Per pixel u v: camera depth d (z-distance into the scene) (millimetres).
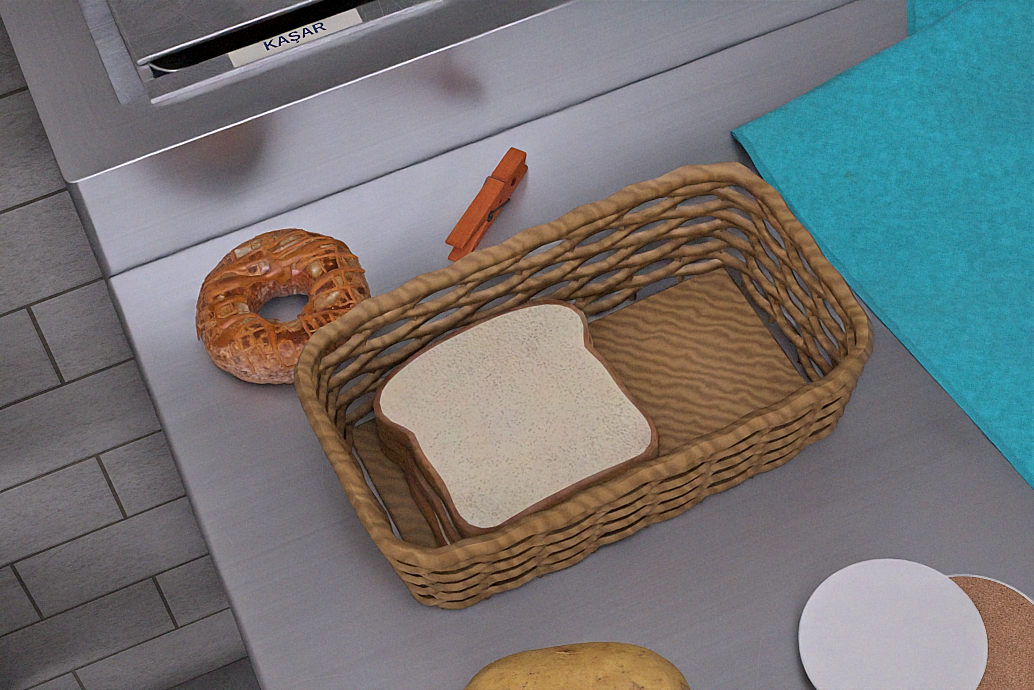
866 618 888
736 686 887
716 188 976
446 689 897
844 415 964
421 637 913
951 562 915
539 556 900
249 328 985
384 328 1014
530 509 896
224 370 997
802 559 921
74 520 1639
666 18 1071
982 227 1021
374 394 973
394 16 1033
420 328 960
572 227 958
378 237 1048
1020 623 888
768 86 1089
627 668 818
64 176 989
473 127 1075
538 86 1071
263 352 978
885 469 945
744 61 1100
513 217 1049
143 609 1782
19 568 1659
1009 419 954
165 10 1039
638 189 962
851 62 1094
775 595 912
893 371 977
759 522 934
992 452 946
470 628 913
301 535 948
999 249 1012
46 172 1330
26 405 1504
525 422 923
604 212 961
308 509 956
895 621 886
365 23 1029
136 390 1543
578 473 905
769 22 1108
